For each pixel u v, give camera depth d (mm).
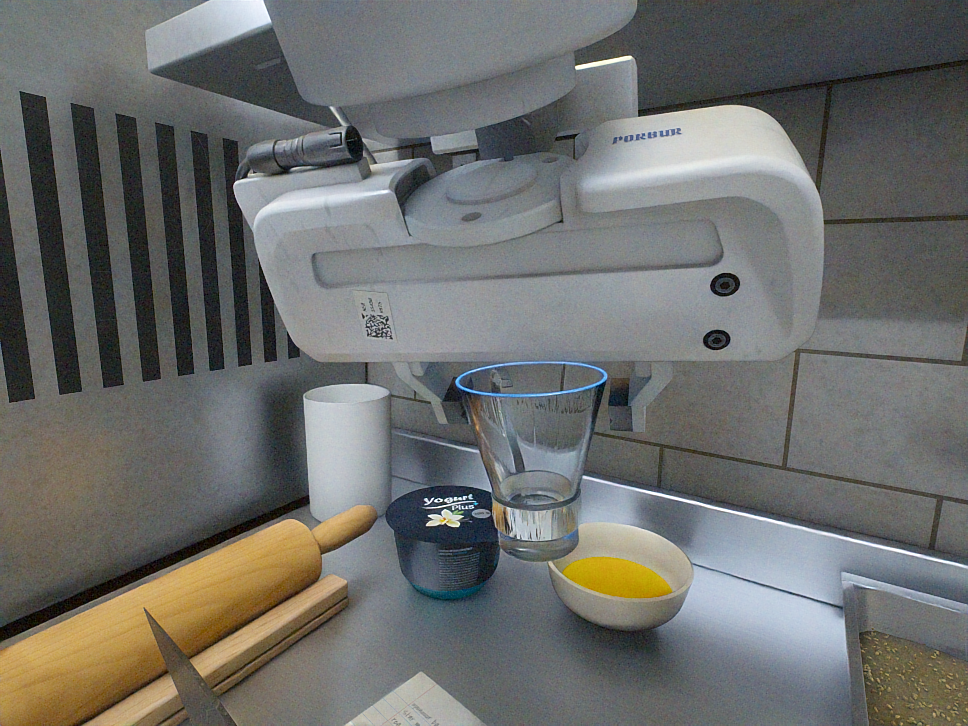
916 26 295
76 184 399
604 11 118
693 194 135
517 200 160
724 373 449
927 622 355
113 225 422
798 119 396
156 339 459
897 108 364
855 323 394
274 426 571
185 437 490
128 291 436
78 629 284
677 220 150
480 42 109
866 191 380
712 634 379
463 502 453
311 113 475
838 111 382
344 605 402
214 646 330
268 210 187
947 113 351
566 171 150
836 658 357
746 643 370
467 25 107
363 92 119
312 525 532
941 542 385
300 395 596
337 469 519
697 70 363
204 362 498
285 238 191
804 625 390
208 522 518
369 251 188
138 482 459
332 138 176
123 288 433
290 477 597
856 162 381
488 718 305
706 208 143
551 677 337
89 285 412
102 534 439
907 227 370
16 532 390
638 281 166
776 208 134
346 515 451
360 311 204
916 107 359
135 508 459
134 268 438
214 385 508
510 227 153
